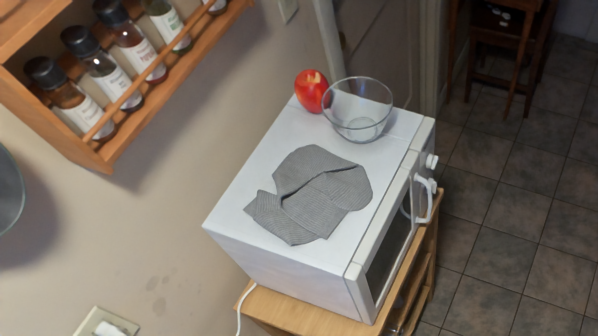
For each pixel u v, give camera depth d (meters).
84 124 0.533
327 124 0.863
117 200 0.663
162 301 0.835
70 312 0.654
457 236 2.055
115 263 0.700
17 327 0.585
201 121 0.769
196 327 0.968
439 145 2.275
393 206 0.795
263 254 0.781
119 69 0.543
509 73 2.494
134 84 0.558
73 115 0.518
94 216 0.636
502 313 1.901
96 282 0.679
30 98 0.449
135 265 0.741
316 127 0.859
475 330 1.868
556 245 2.041
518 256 2.016
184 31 0.600
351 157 0.830
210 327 1.020
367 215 0.778
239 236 0.758
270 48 0.877
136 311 0.780
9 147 0.503
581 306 1.918
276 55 0.903
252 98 0.878
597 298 1.934
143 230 0.731
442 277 1.968
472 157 2.246
